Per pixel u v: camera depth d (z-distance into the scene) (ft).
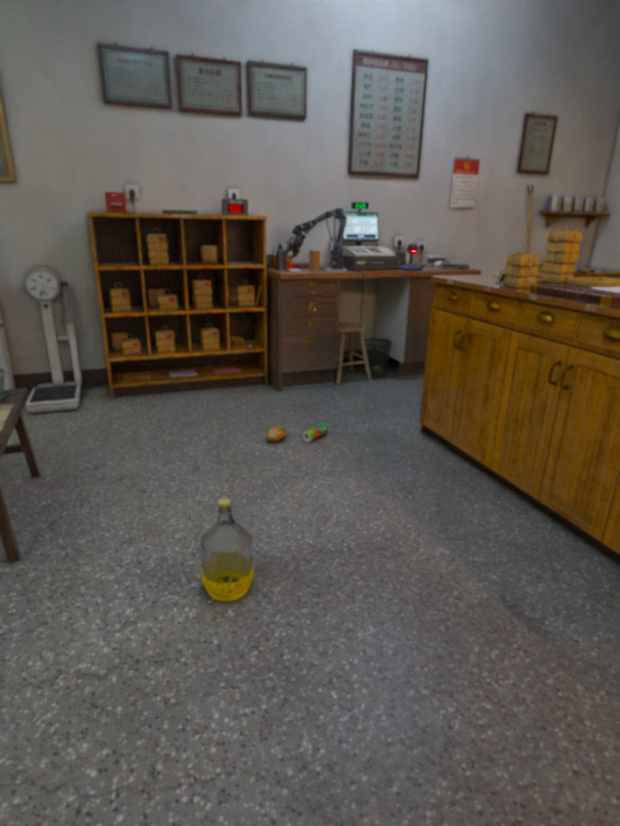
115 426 10.835
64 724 4.447
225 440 10.238
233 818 3.769
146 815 3.779
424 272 13.288
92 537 7.056
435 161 14.422
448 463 9.416
